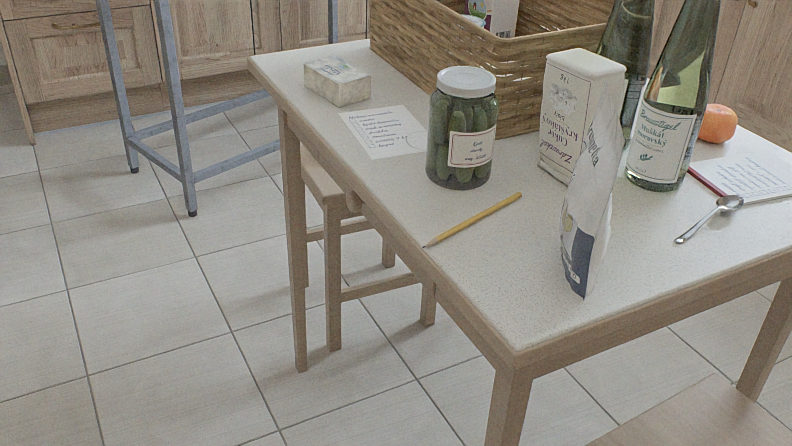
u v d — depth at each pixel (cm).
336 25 269.9
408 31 115.6
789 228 87.2
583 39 100.7
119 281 189.8
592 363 171.9
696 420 100.4
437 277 79.0
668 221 87.4
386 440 150.9
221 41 259.9
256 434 150.9
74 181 229.4
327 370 166.6
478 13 130.2
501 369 79.0
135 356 167.9
